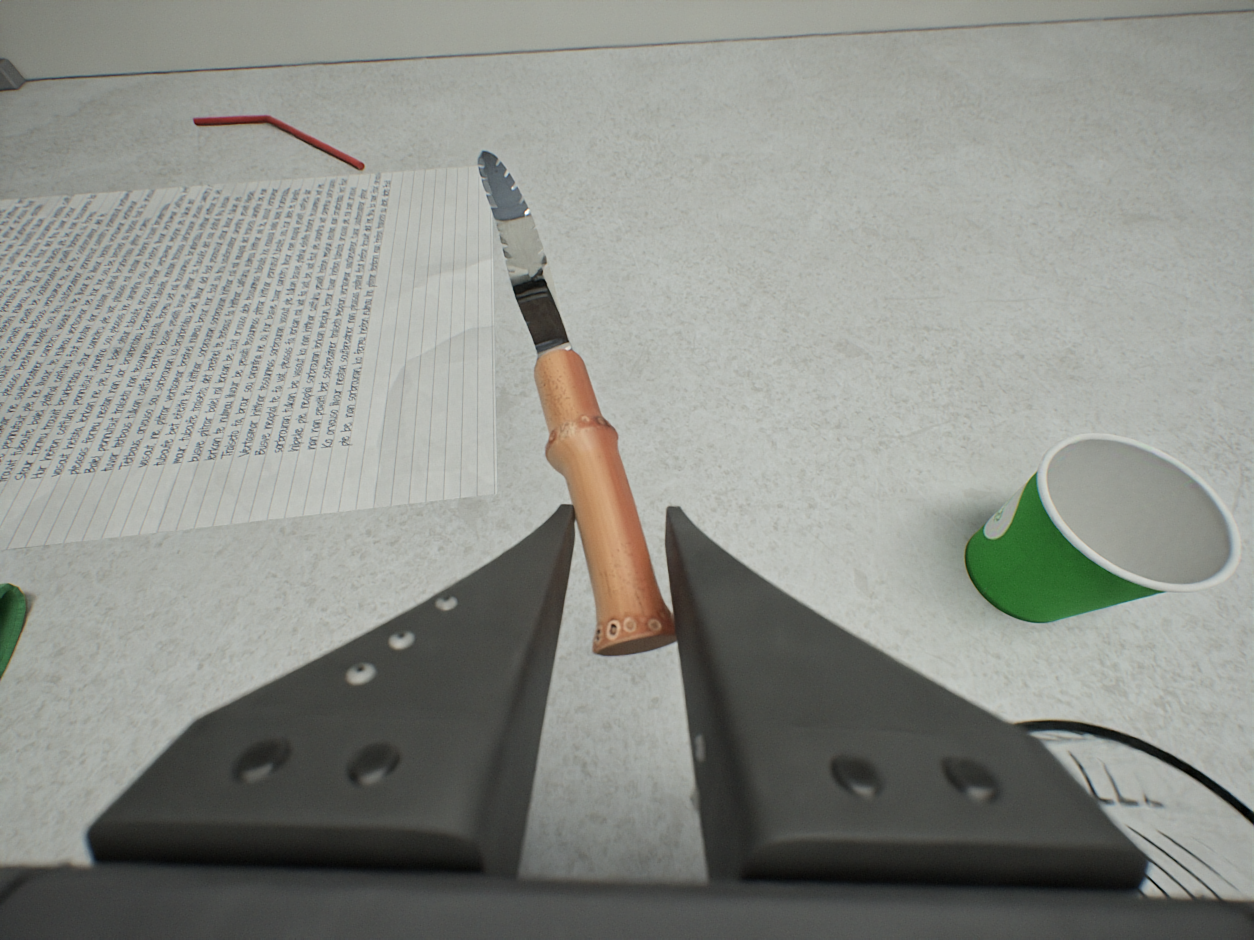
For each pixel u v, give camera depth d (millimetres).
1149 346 308
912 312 323
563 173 404
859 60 506
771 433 275
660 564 237
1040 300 329
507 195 192
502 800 54
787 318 320
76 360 302
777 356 304
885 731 56
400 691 60
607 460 133
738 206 381
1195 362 301
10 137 432
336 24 480
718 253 353
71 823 187
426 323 318
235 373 297
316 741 53
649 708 206
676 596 104
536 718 76
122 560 238
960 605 228
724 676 65
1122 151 420
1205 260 349
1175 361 302
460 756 52
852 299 329
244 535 245
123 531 246
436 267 345
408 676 63
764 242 359
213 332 314
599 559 121
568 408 140
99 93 471
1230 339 311
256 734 54
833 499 255
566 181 398
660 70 495
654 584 120
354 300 328
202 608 227
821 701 60
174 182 397
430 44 501
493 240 360
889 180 399
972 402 286
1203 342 310
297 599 229
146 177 401
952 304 327
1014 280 339
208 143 427
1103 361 302
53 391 290
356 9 473
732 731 57
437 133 435
